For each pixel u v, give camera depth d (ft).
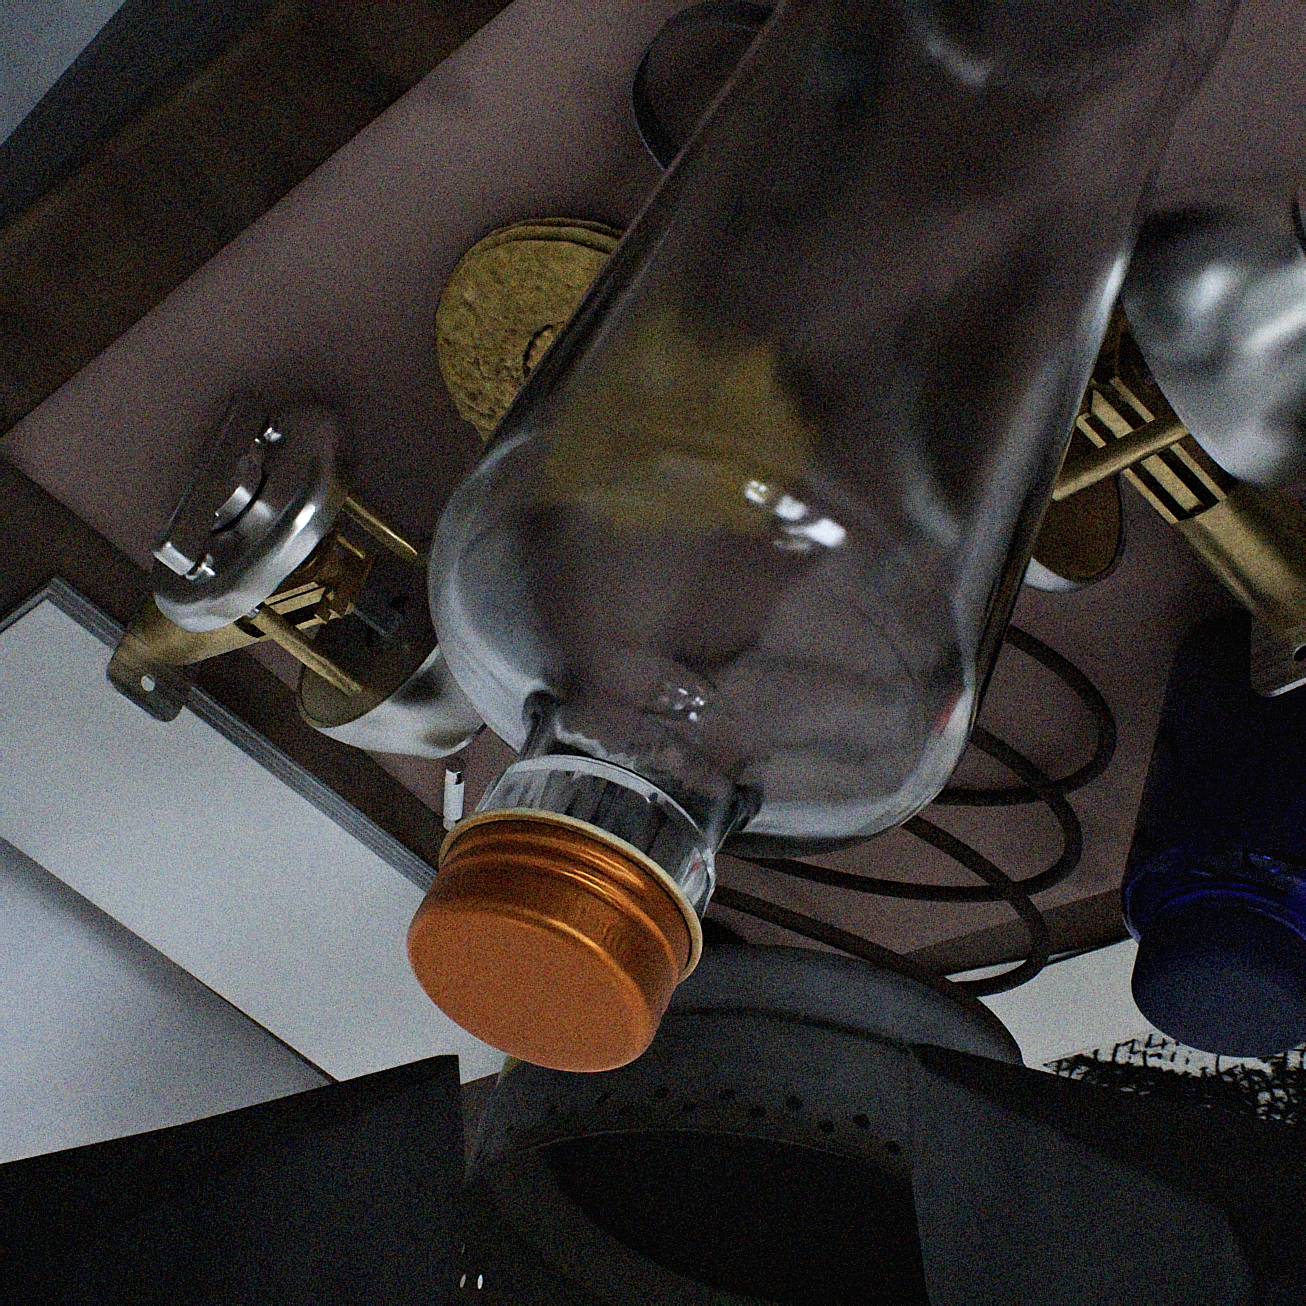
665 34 1.564
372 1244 0.492
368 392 1.974
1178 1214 0.362
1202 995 1.647
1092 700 1.875
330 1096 0.509
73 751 2.523
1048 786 1.829
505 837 0.872
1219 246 1.410
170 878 2.662
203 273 1.932
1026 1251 0.456
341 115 1.757
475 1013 0.900
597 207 1.736
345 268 1.872
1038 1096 0.475
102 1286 0.353
